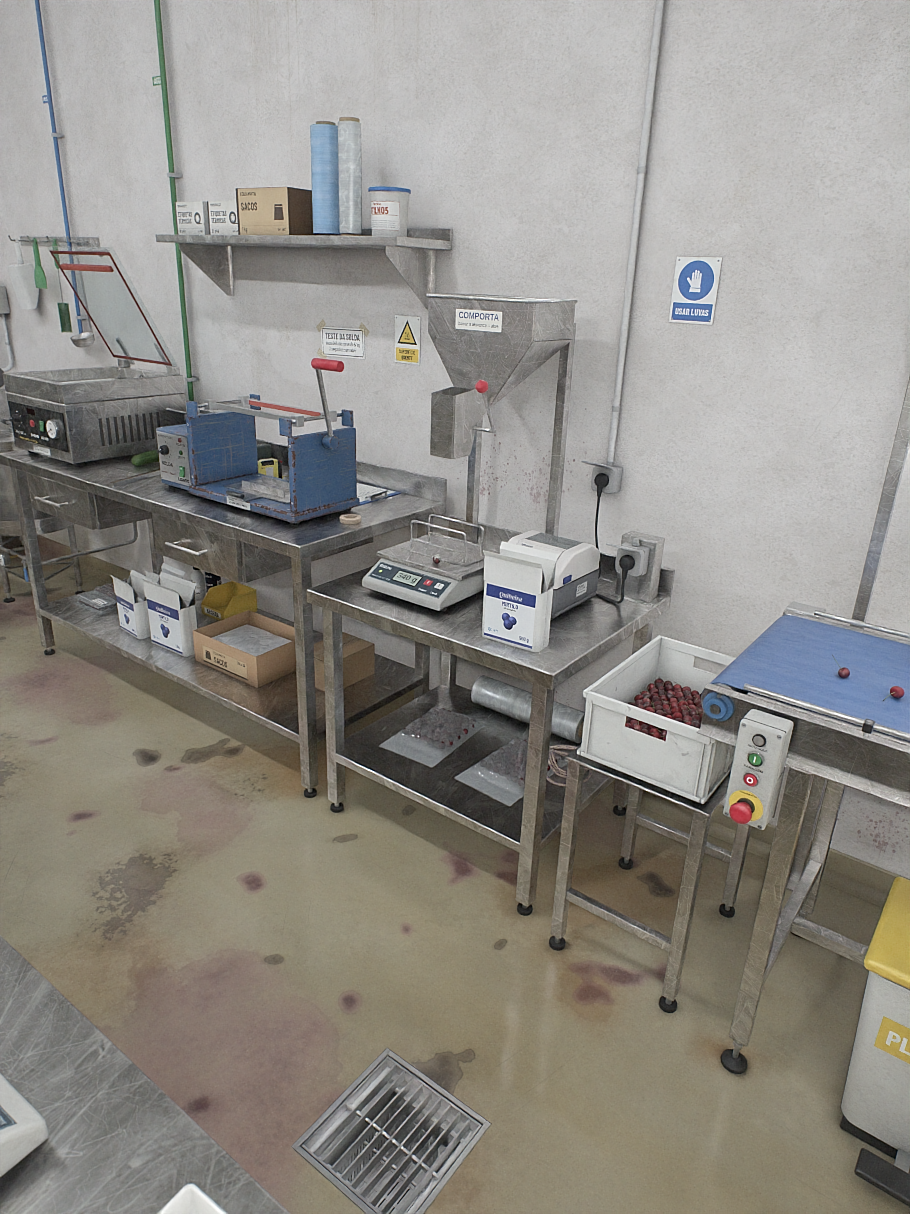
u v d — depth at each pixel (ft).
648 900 7.287
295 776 8.864
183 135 10.016
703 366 7.023
